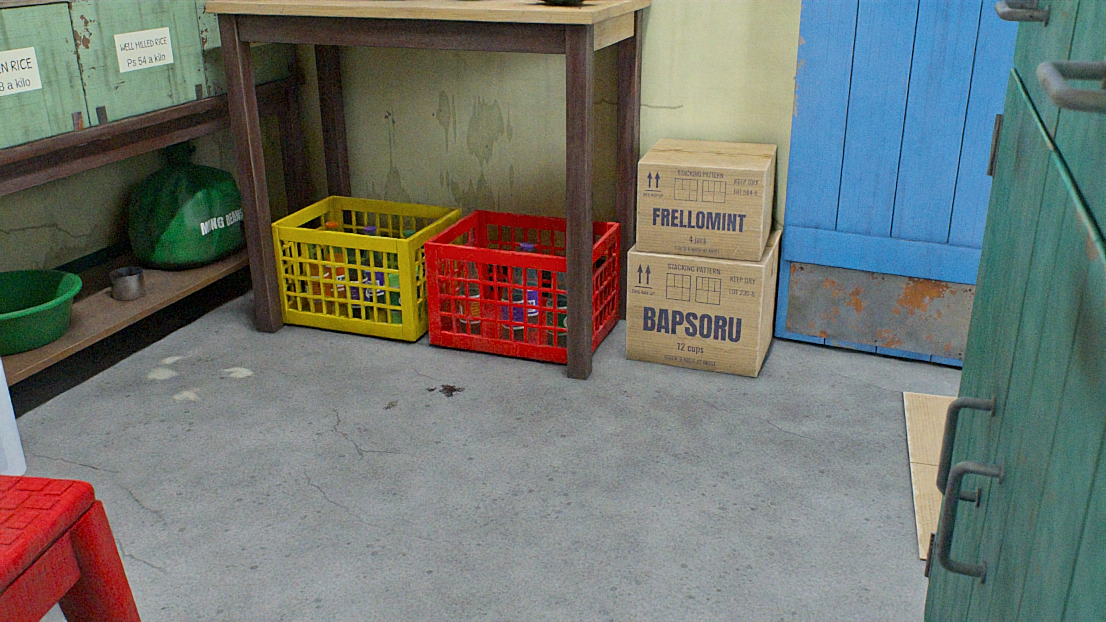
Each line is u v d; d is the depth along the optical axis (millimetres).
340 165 2592
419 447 1879
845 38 2040
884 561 1539
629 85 2251
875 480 1760
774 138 2246
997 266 948
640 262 2149
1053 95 451
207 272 2458
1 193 1791
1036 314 664
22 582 874
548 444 1887
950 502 747
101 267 2498
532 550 1571
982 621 741
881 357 2248
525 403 2046
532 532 1617
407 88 2515
